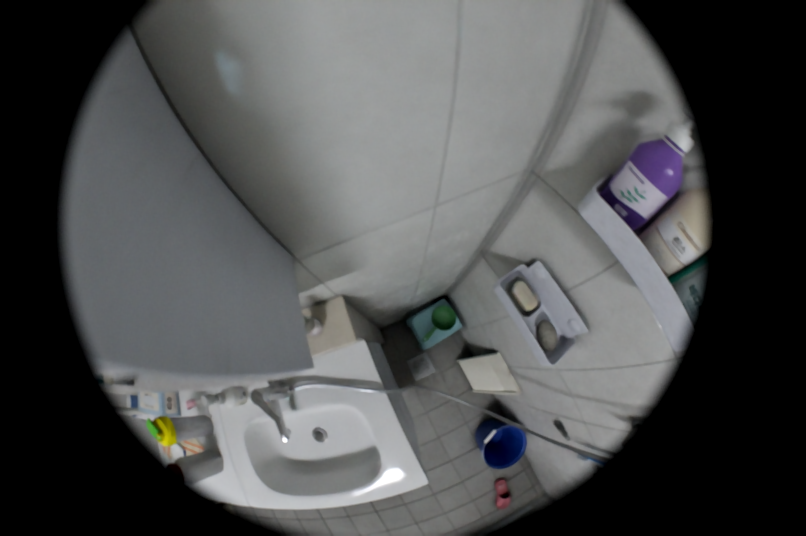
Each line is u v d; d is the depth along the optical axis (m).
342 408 0.481
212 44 0.067
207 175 0.118
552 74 0.178
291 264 0.246
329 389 0.431
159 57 0.050
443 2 0.094
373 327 0.901
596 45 0.118
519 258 0.486
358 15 0.091
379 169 0.211
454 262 0.653
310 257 0.285
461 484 0.515
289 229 0.223
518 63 0.156
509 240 0.507
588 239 0.266
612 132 0.165
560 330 0.357
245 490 0.179
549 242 0.368
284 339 0.147
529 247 0.437
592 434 0.195
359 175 0.206
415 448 0.377
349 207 0.238
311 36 0.093
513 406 0.670
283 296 0.185
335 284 0.395
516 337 0.580
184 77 0.070
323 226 0.245
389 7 0.092
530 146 0.296
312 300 0.417
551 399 0.402
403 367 1.069
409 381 1.009
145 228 0.054
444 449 0.700
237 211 0.153
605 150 0.188
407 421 0.515
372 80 0.134
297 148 0.154
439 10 0.100
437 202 0.311
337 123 0.152
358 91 0.138
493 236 0.575
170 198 0.075
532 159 0.336
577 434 0.251
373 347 0.655
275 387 0.382
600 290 0.250
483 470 0.554
